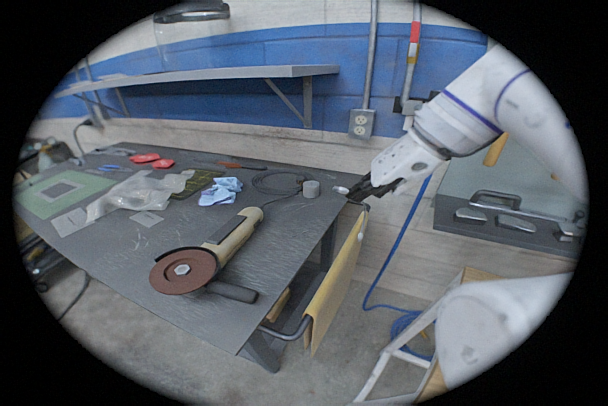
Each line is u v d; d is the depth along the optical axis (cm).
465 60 53.4
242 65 78.5
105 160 107.7
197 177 86.8
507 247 84.9
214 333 36.5
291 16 61.5
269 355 74.0
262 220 63.4
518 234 60.7
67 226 61.7
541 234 60.1
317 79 72.6
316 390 88.0
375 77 65.7
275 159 102.2
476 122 25.0
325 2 55.4
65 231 59.6
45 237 57.2
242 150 106.2
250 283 45.6
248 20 66.4
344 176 85.7
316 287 114.7
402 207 93.0
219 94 90.5
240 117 94.4
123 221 63.9
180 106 102.7
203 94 93.4
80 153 181.0
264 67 48.0
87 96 125.5
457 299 21.3
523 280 19.0
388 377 91.5
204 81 88.9
